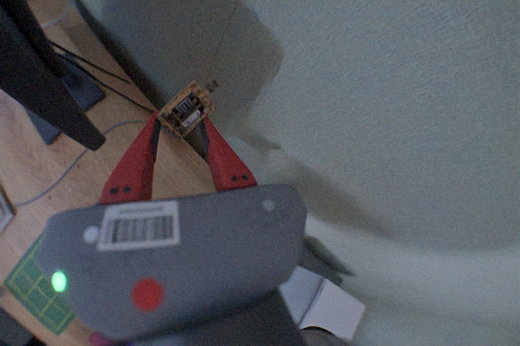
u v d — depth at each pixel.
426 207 0.144
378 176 0.170
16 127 0.111
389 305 0.638
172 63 0.238
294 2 0.089
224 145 0.110
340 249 0.422
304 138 0.205
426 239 0.175
